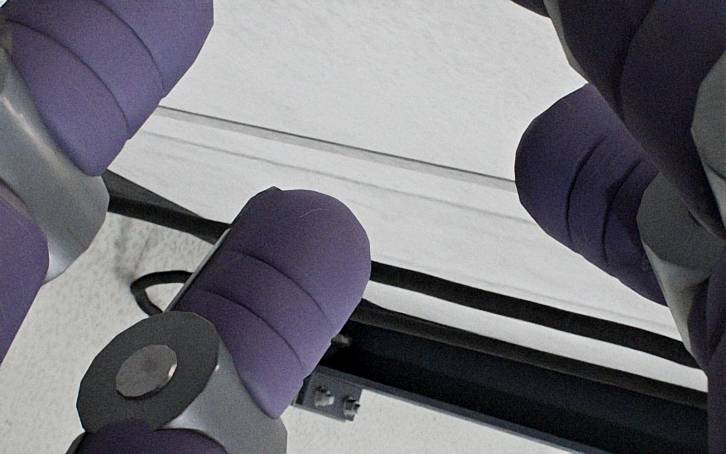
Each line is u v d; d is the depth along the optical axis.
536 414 2.268
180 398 0.166
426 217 1.276
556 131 0.172
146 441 0.163
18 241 0.138
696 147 0.103
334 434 2.506
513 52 0.696
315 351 0.180
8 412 1.753
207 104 1.073
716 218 0.105
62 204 0.146
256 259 0.179
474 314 1.980
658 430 2.183
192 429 0.166
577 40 0.120
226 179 1.434
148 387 0.169
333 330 0.185
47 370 1.799
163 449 0.163
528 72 0.722
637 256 0.160
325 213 0.183
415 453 2.821
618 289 1.342
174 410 0.165
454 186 1.088
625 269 0.163
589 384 2.245
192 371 0.168
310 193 0.186
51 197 0.145
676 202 0.156
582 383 2.250
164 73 0.156
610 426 2.215
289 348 0.177
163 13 0.153
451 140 0.932
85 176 0.150
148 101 0.154
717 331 0.091
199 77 0.985
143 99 0.153
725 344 0.087
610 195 0.164
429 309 2.113
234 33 0.832
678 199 0.156
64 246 0.147
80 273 1.813
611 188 0.163
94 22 0.148
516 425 2.182
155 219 1.256
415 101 0.857
